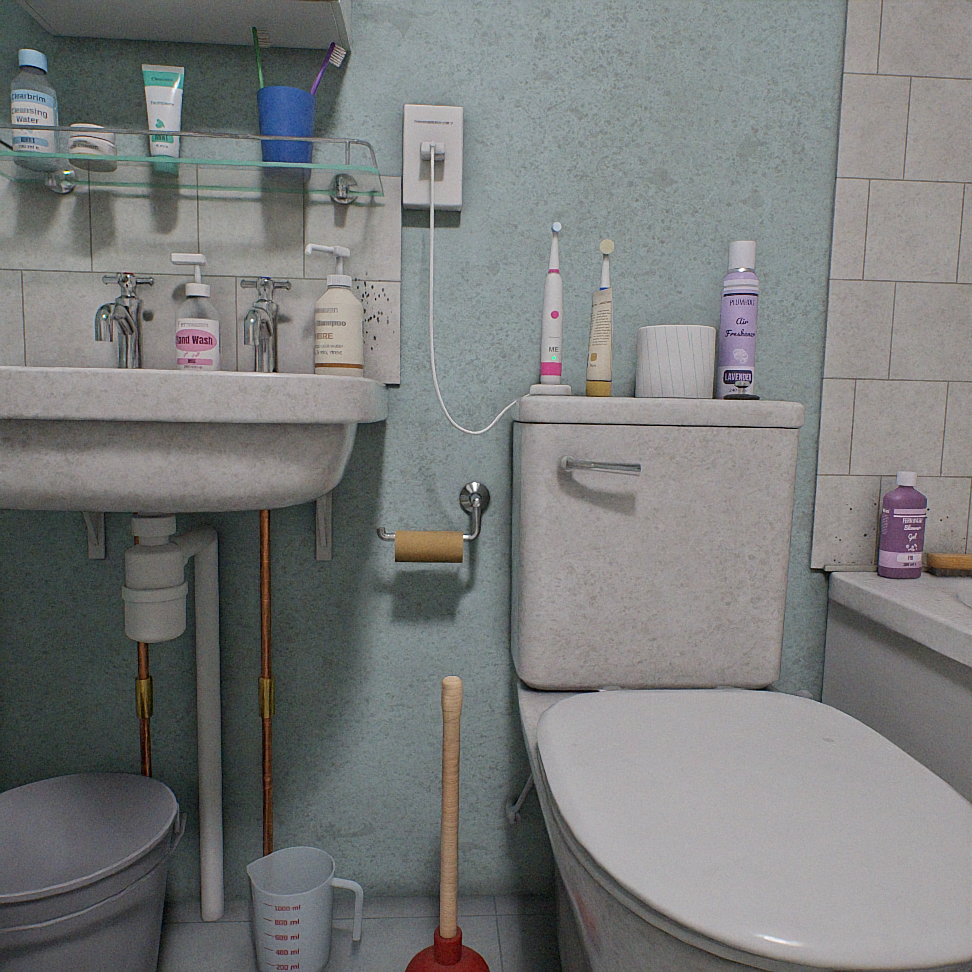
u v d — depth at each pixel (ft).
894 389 3.884
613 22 3.629
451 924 3.248
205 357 3.434
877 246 3.801
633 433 3.235
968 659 2.874
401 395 3.748
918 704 3.227
